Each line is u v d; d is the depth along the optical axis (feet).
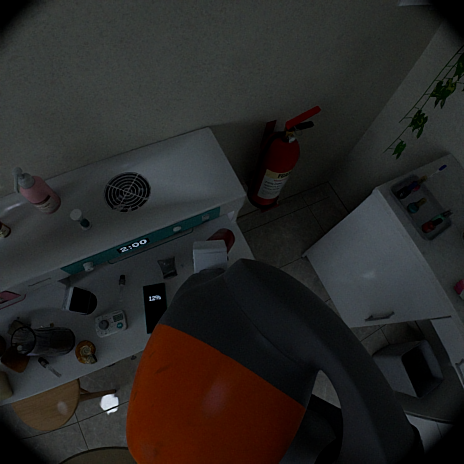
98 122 2.069
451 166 3.192
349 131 4.282
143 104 2.124
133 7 1.439
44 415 2.859
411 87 3.465
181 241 2.941
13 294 2.023
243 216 5.567
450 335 2.629
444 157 3.241
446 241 2.729
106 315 2.503
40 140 1.939
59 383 2.271
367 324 4.111
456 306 2.439
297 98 2.940
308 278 5.409
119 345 2.470
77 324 2.502
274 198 3.842
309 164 4.765
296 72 2.559
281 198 5.722
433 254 2.649
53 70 1.539
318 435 2.009
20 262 1.989
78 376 2.318
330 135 4.113
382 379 0.495
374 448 0.394
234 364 0.486
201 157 2.537
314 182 5.766
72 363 2.357
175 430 0.433
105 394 3.954
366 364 0.494
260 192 3.694
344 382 0.460
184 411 0.444
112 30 1.505
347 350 0.494
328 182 6.087
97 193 2.290
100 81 1.772
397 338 5.062
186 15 1.628
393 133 4.063
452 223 2.734
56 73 1.566
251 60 2.201
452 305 2.443
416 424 3.590
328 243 4.368
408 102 3.607
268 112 2.944
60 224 2.148
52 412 2.889
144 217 2.241
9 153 1.885
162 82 2.021
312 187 5.990
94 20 1.401
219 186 2.428
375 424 0.410
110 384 4.329
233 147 3.246
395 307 3.372
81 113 1.921
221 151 2.587
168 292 2.713
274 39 2.096
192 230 3.003
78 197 2.259
